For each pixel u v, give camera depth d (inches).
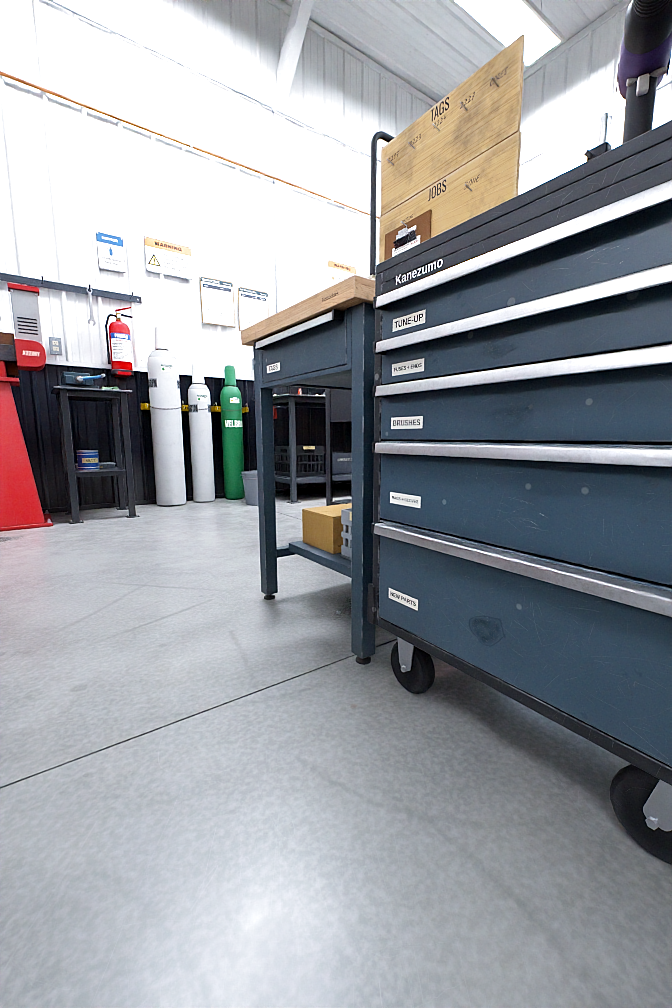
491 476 26.70
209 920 19.99
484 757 30.08
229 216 146.07
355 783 27.85
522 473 24.99
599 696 22.60
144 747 31.09
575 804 26.24
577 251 21.49
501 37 143.38
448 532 29.91
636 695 21.15
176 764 29.48
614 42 149.81
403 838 24.04
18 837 24.13
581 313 21.60
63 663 42.58
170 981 17.75
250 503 138.72
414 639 33.70
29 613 54.59
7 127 110.32
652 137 18.63
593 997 17.23
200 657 43.70
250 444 160.57
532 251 23.34
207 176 140.45
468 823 24.97
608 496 21.36
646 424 19.77
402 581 34.22
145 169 129.96
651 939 19.21
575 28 157.70
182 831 24.48
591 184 20.71
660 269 17.94
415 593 33.14
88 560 77.79
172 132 132.89
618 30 148.91
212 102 138.63
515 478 25.39
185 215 137.61
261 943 19.08
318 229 166.21
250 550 84.43
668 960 18.44
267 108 149.04
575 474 22.56
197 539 93.44
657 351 18.27
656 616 20.14
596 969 18.14
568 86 163.65
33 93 113.00
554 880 21.76
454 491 29.16
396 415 33.06
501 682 27.48
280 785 27.70
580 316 21.66
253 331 51.25
